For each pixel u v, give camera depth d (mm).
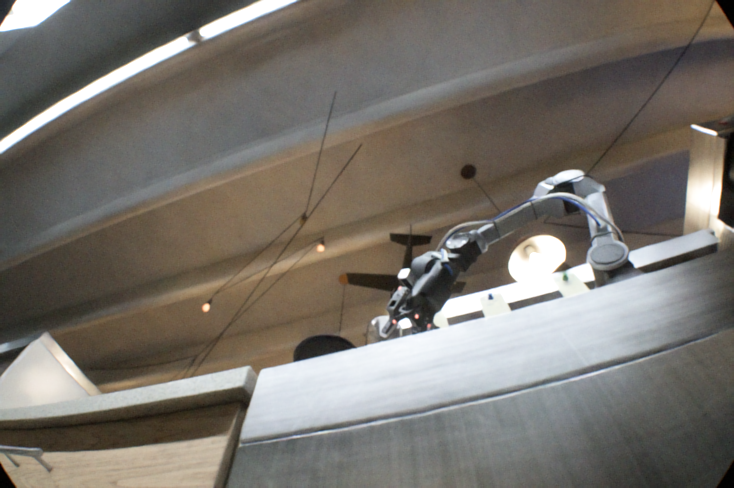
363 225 2920
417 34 2349
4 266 2925
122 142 2700
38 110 2556
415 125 2639
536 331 380
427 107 2295
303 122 2636
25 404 763
